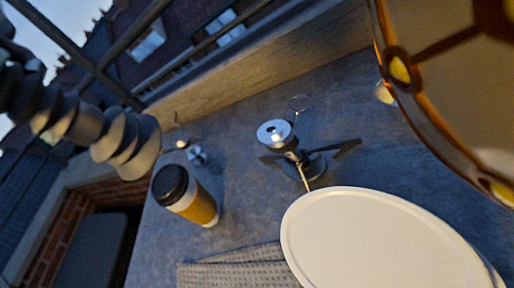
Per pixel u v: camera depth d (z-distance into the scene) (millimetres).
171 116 536
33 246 1138
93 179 1088
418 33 51
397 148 211
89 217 1137
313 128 286
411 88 58
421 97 58
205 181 372
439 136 61
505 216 148
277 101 360
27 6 688
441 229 94
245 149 349
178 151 487
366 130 240
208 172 380
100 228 986
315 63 337
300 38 319
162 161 511
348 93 280
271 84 386
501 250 142
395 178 200
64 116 54
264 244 241
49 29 710
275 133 223
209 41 567
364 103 258
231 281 240
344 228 119
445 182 177
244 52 373
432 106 56
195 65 2601
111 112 66
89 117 58
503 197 51
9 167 1375
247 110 401
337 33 300
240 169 333
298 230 134
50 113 51
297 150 236
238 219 288
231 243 275
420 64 53
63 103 55
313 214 133
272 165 298
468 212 160
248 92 414
